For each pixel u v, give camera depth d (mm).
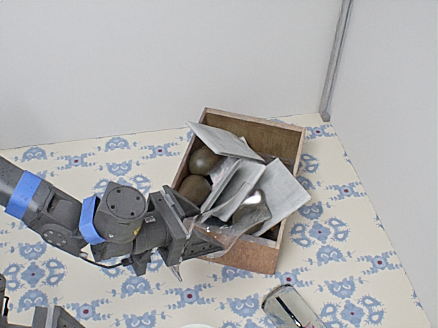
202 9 1166
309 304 1068
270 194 1130
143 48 1206
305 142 1384
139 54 1215
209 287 1088
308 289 1092
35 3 1071
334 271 1123
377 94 1158
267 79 1346
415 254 1076
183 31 1196
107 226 757
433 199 989
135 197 768
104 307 1046
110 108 1308
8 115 1255
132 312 1042
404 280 1112
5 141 1309
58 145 1342
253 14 1201
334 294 1086
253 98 1381
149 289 1078
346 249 1163
